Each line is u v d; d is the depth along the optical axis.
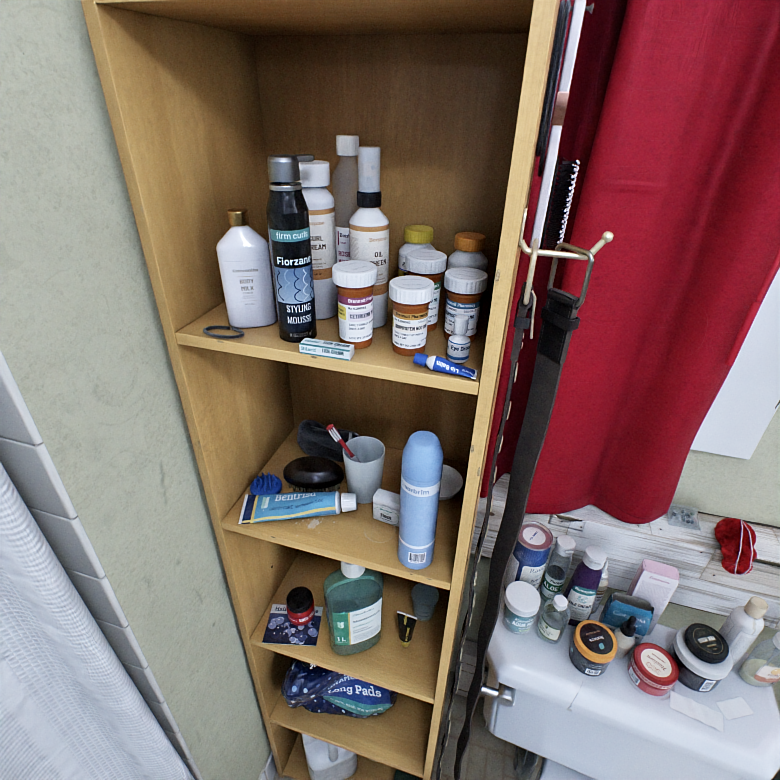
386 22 0.499
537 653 0.898
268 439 0.889
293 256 0.520
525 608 0.887
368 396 0.897
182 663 0.799
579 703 0.840
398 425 0.911
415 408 0.879
